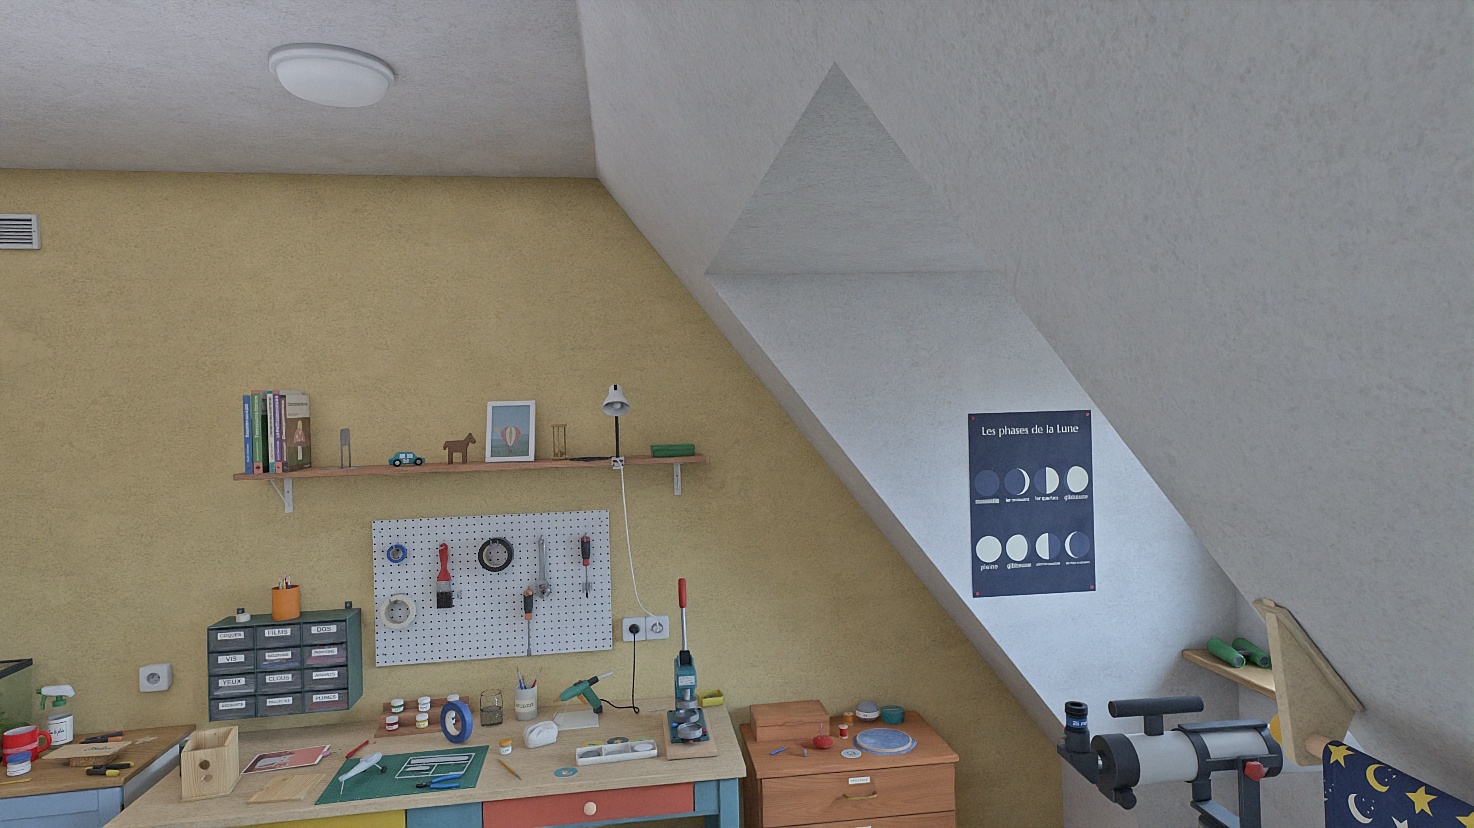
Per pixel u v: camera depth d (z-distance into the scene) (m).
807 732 3.065
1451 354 0.576
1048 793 3.386
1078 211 0.806
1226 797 2.940
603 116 2.301
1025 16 0.687
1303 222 0.600
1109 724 2.882
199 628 2.963
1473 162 0.478
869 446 2.763
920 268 2.684
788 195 1.660
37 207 2.888
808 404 2.735
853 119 1.215
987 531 2.818
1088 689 2.871
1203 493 0.980
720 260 2.417
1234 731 1.539
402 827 2.449
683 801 2.556
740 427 3.210
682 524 3.183
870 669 3.285
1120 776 1.475
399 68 2.086
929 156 0.969
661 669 3.177
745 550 3.216
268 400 2.789
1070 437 2.854
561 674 3.128
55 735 2.789
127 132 2.530
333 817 2.424
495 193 3.083
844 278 2.748
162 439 2.943
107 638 2.926
